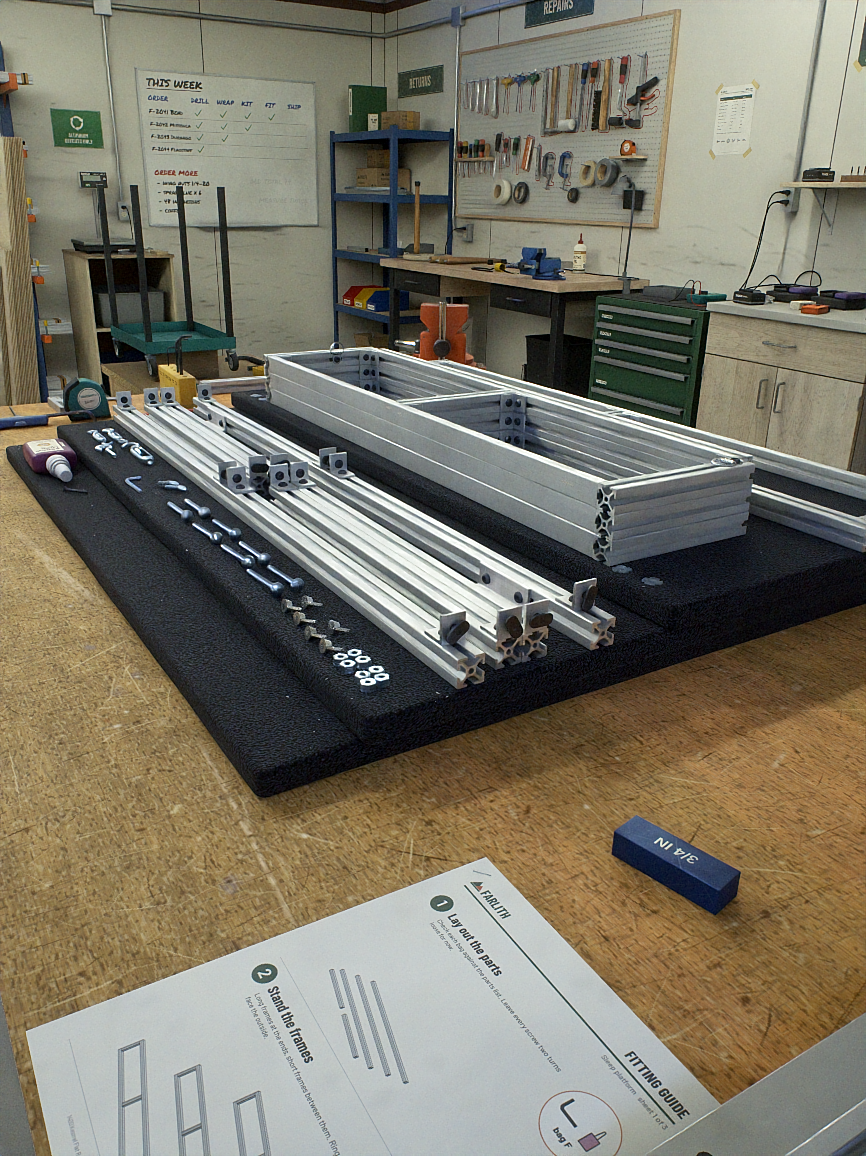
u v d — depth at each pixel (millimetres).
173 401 1509
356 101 6318
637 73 4614
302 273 6830
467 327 5887
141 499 1131
